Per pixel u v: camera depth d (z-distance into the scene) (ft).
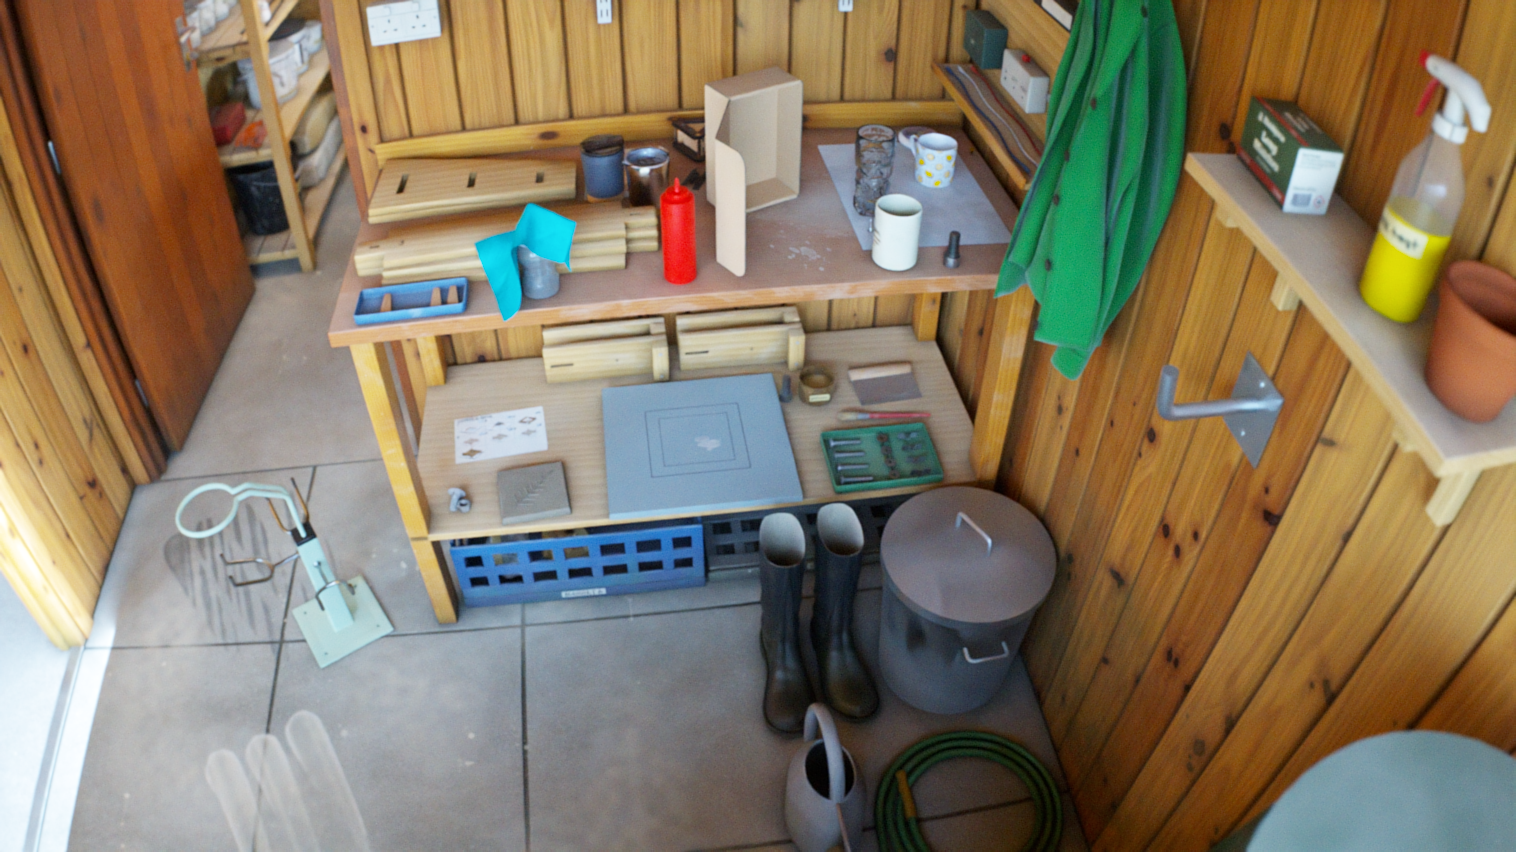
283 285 10.783
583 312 5.598
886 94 7.130
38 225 6.478
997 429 6.874
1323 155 2.982
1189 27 4.110
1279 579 3.938
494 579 7.363
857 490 7.094
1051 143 4.620
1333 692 3.541
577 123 6.882
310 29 11.713
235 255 10.062
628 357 7.891
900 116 7.202
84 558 7.268
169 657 7.027
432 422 7.605
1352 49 3.011
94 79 6.787
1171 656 4.970
